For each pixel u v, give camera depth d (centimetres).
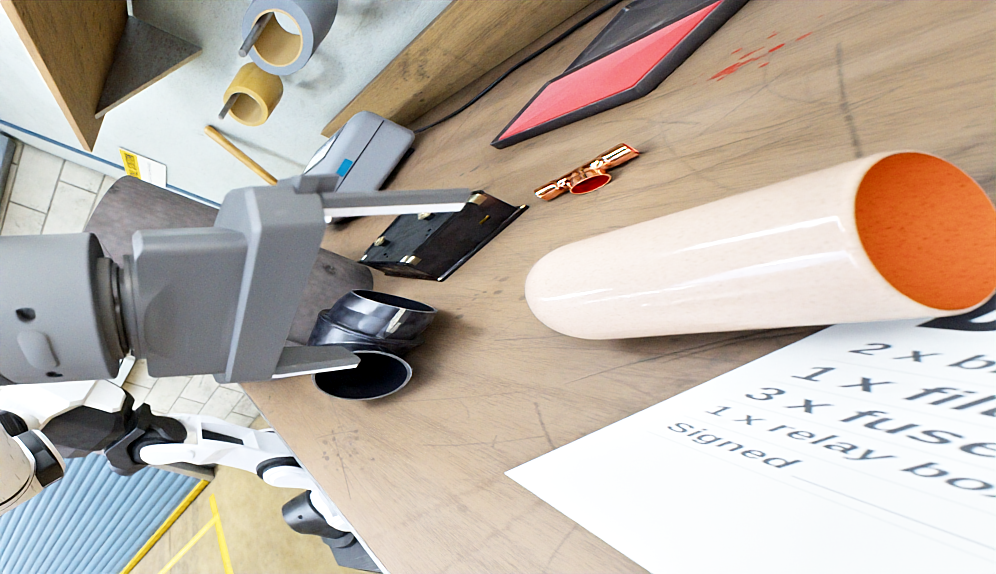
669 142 19.5
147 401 210.3
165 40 52.8
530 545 16.5
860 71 14.4
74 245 9.7
